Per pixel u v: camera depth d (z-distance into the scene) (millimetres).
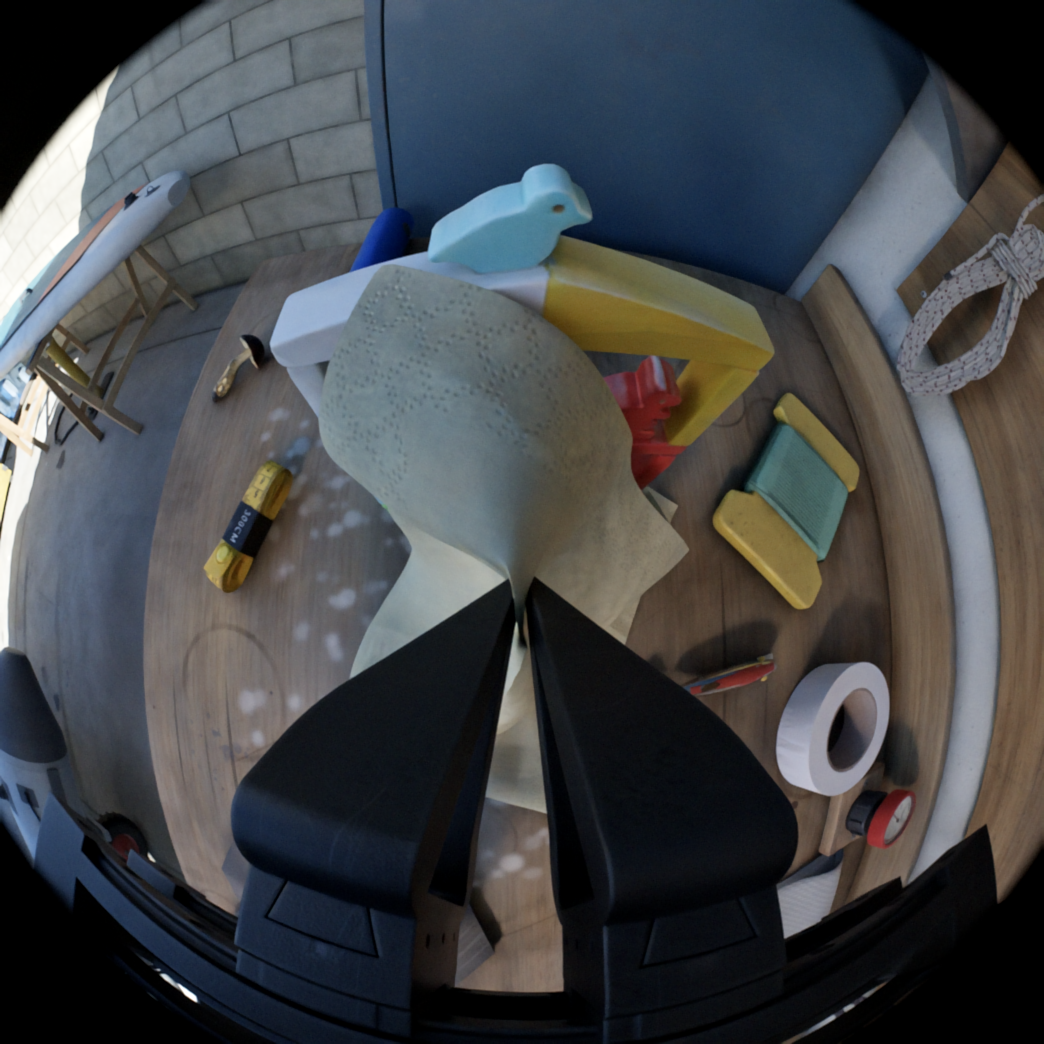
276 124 658
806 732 205
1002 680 115
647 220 368
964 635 182
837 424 332
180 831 155
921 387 207
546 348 81
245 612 227
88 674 773
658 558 180
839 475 287
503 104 228
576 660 58
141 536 996
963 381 157
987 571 165
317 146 826
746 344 95
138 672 850
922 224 162
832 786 187
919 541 244
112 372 1162
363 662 204
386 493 88
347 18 305
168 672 202
